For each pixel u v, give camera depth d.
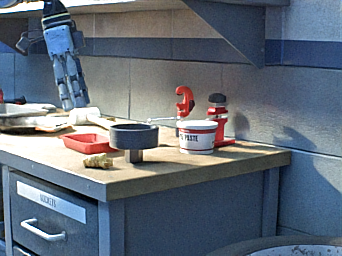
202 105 1.809
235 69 1.695
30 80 2.603
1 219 2.308
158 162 1.374
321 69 1.479
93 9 1.870
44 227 1.427
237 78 1.693
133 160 1.358
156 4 1.591
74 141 1.466
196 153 1.481
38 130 1.726
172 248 1.367
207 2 1.433
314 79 1.495
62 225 1.360
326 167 1.492
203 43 1.781
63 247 1.367
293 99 1.552
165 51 1.912
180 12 1.843
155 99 1.971
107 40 2.143
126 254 1.276
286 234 1.608
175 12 1.860
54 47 1.220
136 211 1.280
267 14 1.589
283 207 1.608
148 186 1.244
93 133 1.600
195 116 1.836
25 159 1.414
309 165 1.531
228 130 1.738
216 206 1.448
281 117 1.587
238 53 1.680
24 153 1.450
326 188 1.497
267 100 1.618
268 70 1.605
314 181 1.524
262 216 1.575
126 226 1.267
